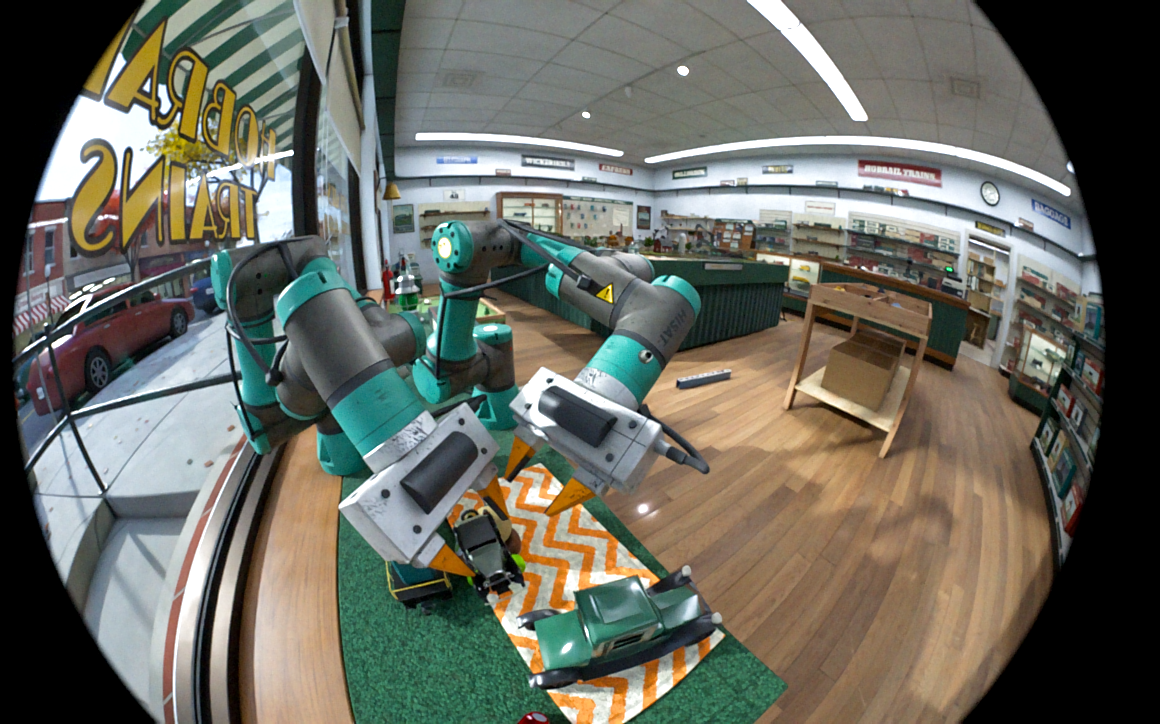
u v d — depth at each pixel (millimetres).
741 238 5980
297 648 190
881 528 780
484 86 3411
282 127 2408
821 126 3217
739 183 6341
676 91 3407
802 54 1713
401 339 337
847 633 468
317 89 803
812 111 2864
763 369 2355
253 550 296
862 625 465
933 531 626
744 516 1036
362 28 1267
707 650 232
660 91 3484
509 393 674
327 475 492
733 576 801
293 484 452
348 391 192
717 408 1822
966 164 1611
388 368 218
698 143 5661
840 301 1332
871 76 1454
